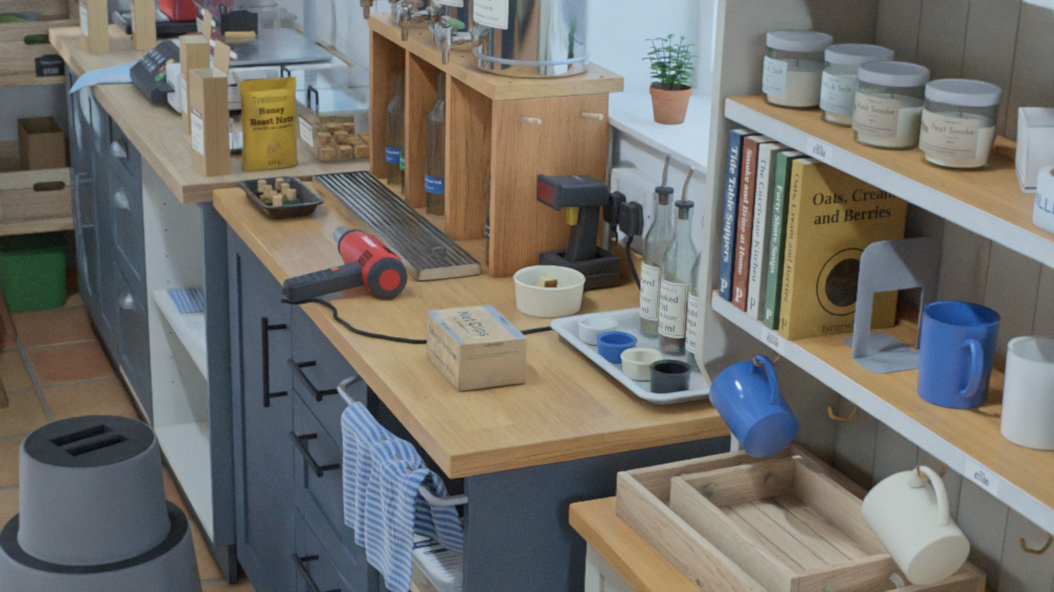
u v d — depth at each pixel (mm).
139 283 4144
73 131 4876
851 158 1863
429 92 3193
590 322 2633
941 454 1770
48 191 5113
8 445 4331
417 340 2585
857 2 2142
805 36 2052
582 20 2837
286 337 3032
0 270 5185
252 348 3316
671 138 2754
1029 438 1747
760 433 2109
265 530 3381
